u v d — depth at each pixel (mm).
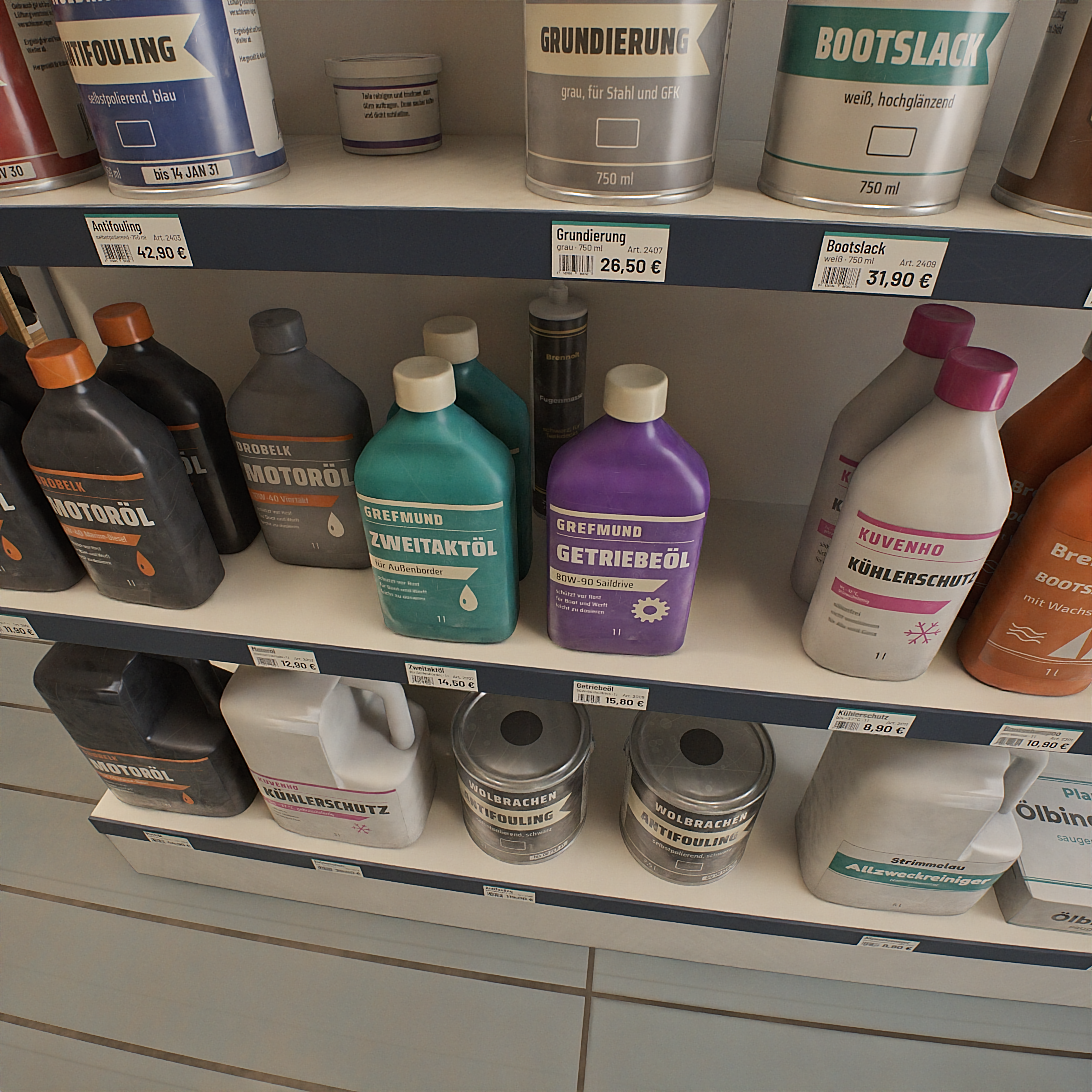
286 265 374
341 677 668
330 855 779
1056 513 432
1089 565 432
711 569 631
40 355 467
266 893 883
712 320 602
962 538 433
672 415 666
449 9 486
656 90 321
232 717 661
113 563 566
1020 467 486
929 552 443
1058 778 773
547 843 750
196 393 560
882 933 705
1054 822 732
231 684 676
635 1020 777
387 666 559
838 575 486
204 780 759
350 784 699
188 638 576
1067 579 444
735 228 331
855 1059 742
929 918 718
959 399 394
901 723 514
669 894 744
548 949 839
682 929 770
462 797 760
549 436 626
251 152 390
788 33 332
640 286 593
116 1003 789
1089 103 309
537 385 601
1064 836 719
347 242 362
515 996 799
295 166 448
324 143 516
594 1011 785
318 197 377
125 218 369
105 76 345
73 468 505
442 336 482
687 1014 781
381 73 434
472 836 790
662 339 620
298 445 548
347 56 476
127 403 508
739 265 341
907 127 314
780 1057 746
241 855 806
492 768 694
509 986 807
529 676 541
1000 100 471
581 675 533
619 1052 753
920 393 462
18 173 399
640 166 342
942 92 305
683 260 344
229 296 653
